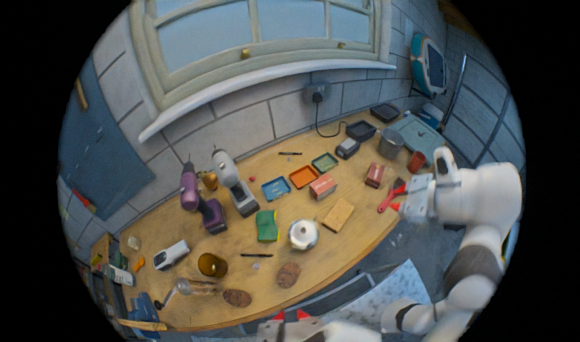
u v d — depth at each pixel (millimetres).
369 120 859
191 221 517
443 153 141
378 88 862
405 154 651
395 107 945
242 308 314
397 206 254
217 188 614
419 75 691
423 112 1228
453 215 120
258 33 419
